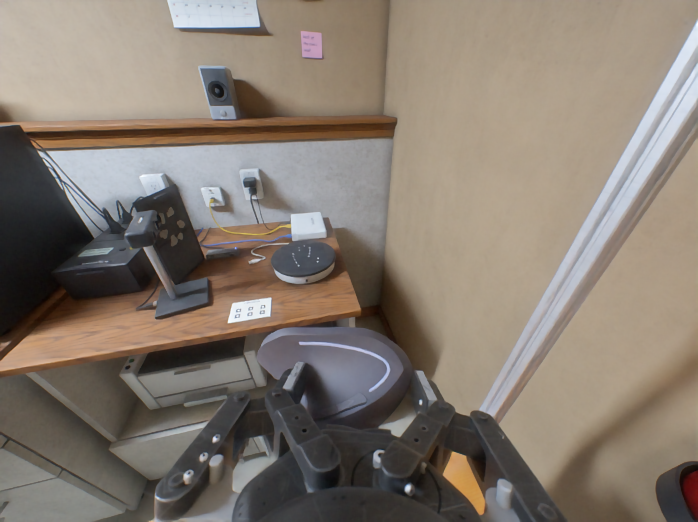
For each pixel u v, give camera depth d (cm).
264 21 88.9
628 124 32.0
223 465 9.7
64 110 89.8
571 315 21.8
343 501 5.8
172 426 79.1
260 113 103.2
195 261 79.9
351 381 16.9
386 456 9.3
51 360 52.7
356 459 10.1
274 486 8.8
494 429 12.2
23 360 52.7
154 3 81.0
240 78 95.8
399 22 88.0
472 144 60.0
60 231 73.6
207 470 9.3
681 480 26.2
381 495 6.0
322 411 15.8
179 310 63.0
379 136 103.5
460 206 67.4
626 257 33.9
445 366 86.4
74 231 78.2
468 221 65.0
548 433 49.3
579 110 37.2
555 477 49.0
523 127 46.4
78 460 68.4
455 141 66.1
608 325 37.0
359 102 109.1
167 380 76.1
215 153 94.5
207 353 79.1
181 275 74.4
